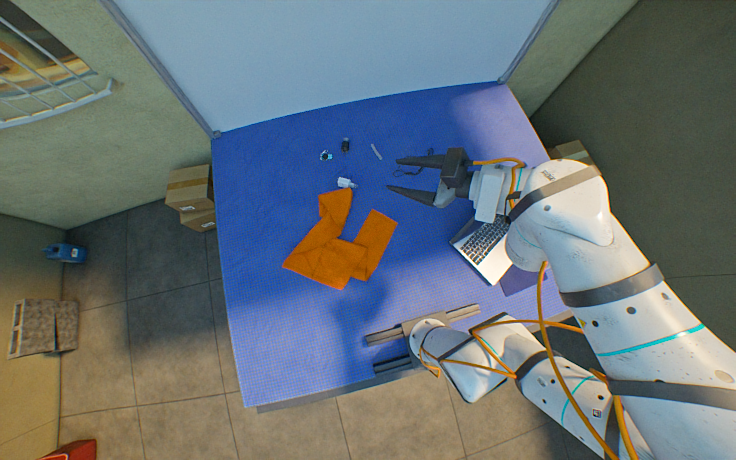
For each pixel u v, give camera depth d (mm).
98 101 925
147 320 1605
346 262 985
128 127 1126
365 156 1125
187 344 1571
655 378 178
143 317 1610
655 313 189
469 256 984
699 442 158
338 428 1451
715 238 977
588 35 1190
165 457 1365
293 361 900
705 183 970
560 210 258
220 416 1454
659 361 178
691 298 1100
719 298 1004
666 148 1079
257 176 1098
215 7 635
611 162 1406
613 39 1165
